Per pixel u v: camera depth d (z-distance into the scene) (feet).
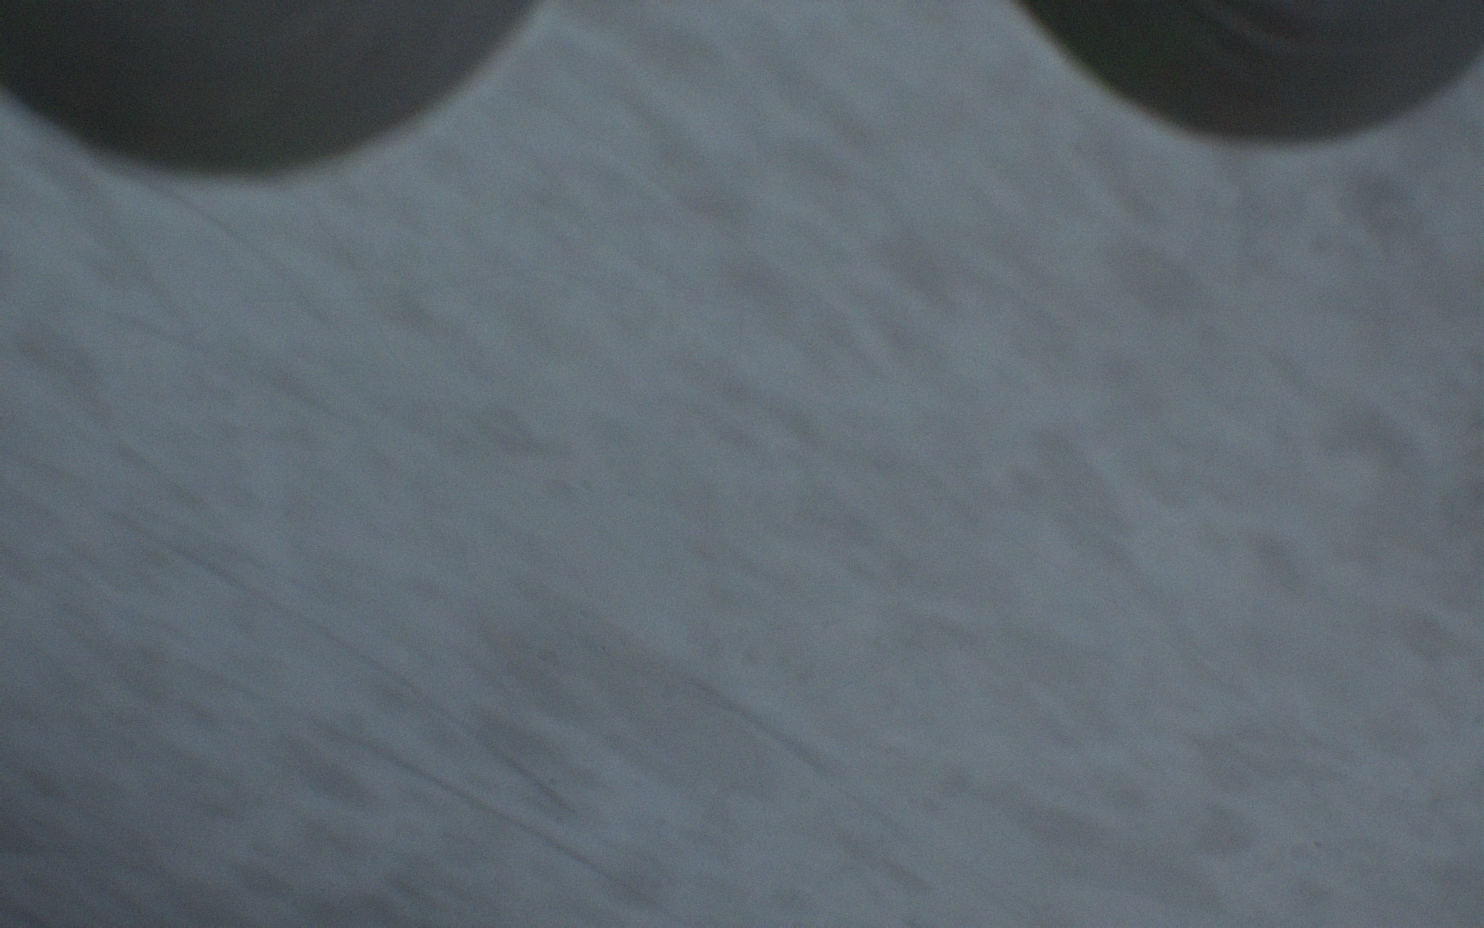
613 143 0.566
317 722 0.700
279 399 0.622
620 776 0.707
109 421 0.630
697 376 0.609
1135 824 0.708
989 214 0.572
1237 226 0.570
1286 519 0.629
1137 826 0.709
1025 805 0.705
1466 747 0.681
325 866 0.743
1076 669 0.668
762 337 0.600
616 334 0.602
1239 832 0.709
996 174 0.565
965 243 0.578
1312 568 0.639
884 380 0.607
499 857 0.734
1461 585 0.640
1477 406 0.600
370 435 0.628
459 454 0.630
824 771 0.700
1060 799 0.703
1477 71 0.537
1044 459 0.620
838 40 0.544
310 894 0.752
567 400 0.616
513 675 0.682
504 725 0.696
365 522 0.648
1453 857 0.713
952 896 0.734
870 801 0.708
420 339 0.606
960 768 0.696
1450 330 0.585
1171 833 0.710
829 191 0.571
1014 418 0.612
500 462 0.631
